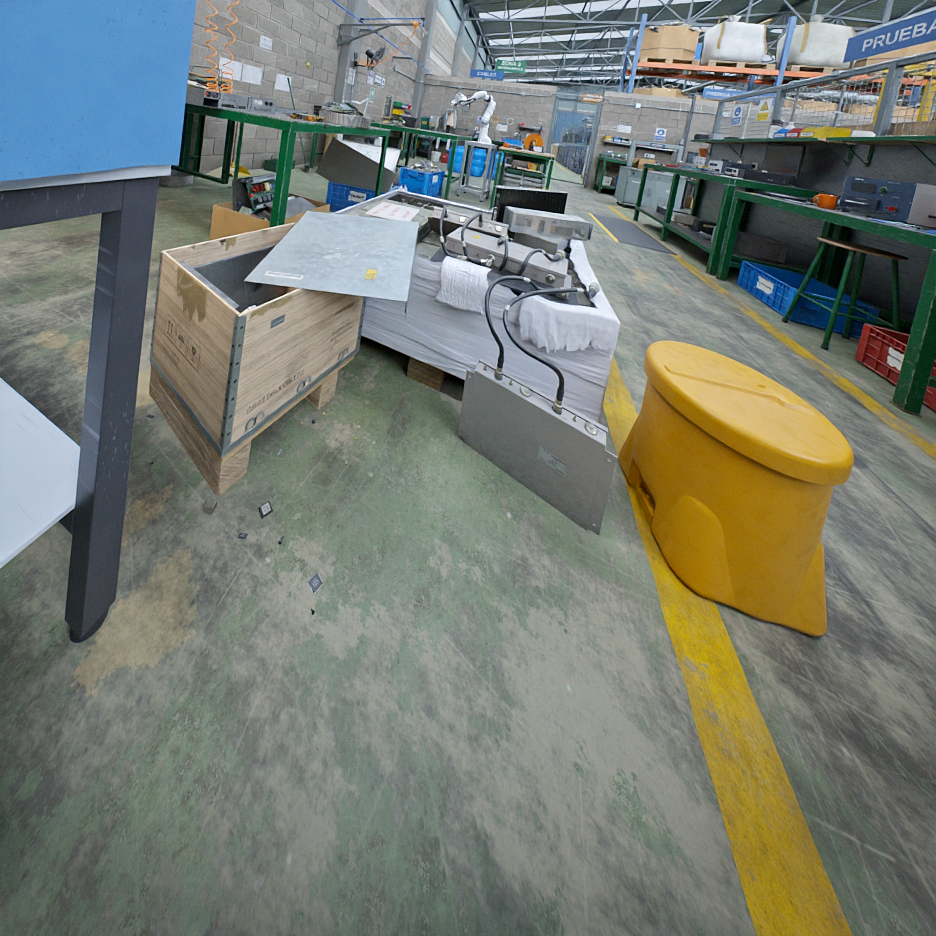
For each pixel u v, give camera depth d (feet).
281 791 1.428
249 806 1.387
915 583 2.576
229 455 2.451
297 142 16.647
